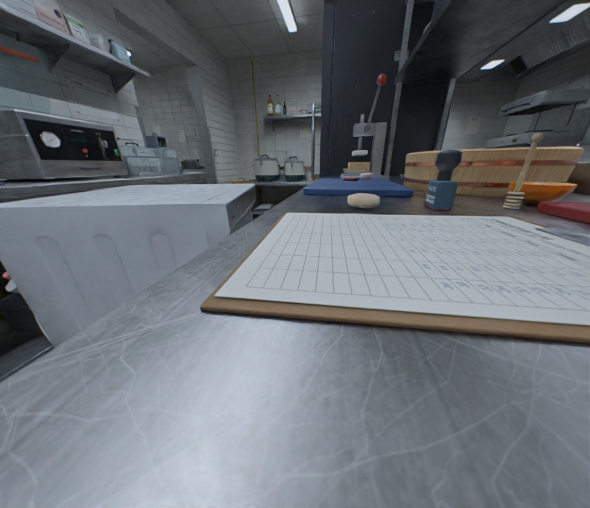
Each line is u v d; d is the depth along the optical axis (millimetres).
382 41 1067
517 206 330
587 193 467
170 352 83
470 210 326
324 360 79
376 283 122
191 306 110
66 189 938
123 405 65
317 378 72
